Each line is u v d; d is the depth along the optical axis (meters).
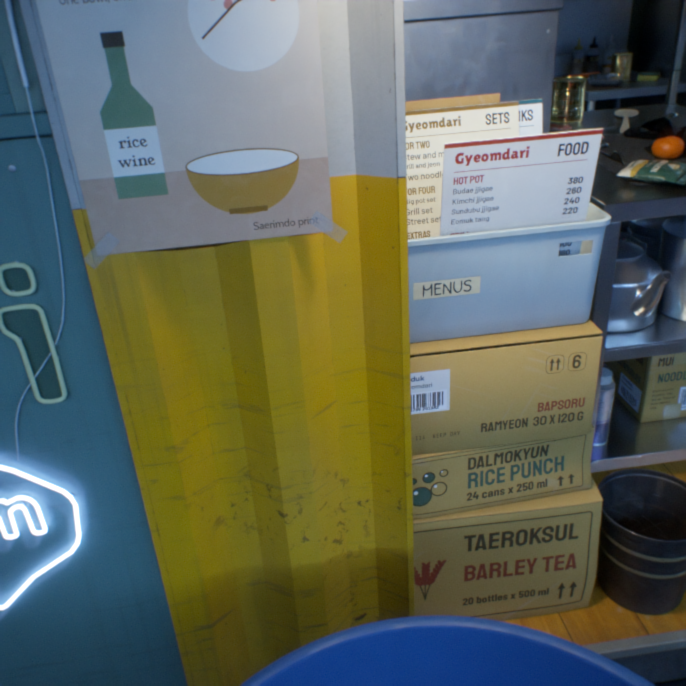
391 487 1.104
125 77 0.772
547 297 1.142
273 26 0.768
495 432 1.215
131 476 1.036
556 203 1.062
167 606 1.162
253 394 0.998
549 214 1.072
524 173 1.025
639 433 1.769
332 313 0.977
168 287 0.914
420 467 1.222
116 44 0.756
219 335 0.970
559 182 1.041
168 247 0.865
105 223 0.841
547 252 1.102
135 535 1.087
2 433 0.976
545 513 1.292
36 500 1.033
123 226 0.846
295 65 0.789
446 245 1.074
